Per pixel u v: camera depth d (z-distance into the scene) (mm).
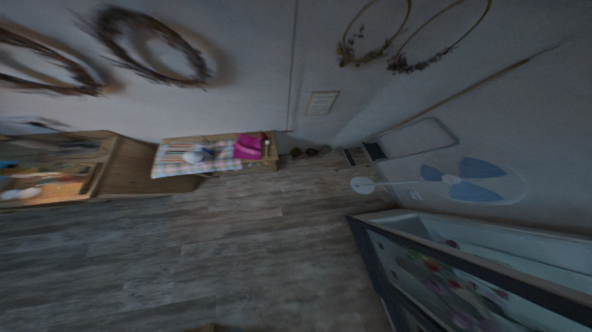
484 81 776
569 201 629
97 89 507
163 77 497
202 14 368
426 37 501
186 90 611
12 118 638
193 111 760
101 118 728
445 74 703
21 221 1341
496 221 862
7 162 773
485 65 674
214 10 363
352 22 391
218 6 356
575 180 608
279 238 1360
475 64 660
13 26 348
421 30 475
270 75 585
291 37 449
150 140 1035
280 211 1487
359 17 416
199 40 426
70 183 722
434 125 1084
